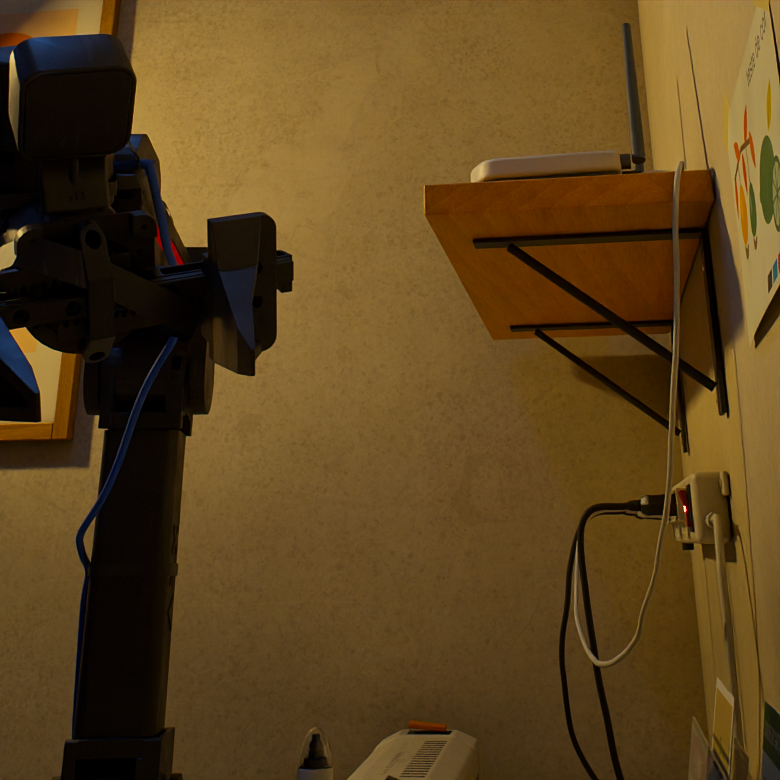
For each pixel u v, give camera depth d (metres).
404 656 1.307
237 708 1.311
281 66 1.637
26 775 1.316
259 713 1.306
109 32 1.679
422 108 1.578
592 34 1.585
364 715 1.289
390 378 1.436
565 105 1.549
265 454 1.421
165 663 0.729
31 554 1.415
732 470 0.854
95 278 0.440
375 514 1.374
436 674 1.295
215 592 1.365
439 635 1.311
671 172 0.847
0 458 1.469
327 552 1.365
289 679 1.315
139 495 0.749
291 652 1.327
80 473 1.446
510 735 1.260
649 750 1.235
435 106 1.576
